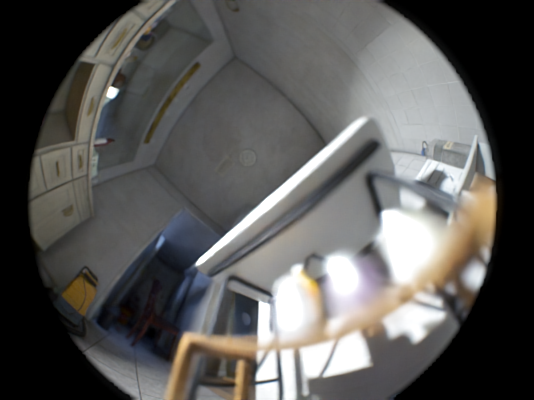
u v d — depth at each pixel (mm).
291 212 343
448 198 55
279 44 590
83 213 446
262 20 355
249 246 385
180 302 2027
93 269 422
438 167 183
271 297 534
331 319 361
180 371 80
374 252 433
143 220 1309
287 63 810
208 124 1765
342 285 104
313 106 1247
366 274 94
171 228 2408
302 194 328
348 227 376
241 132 1840
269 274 483
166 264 3405
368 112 627
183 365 97
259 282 514
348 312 77
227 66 1302
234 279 469
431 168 217
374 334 186
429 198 92
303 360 263
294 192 327
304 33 353
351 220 363
